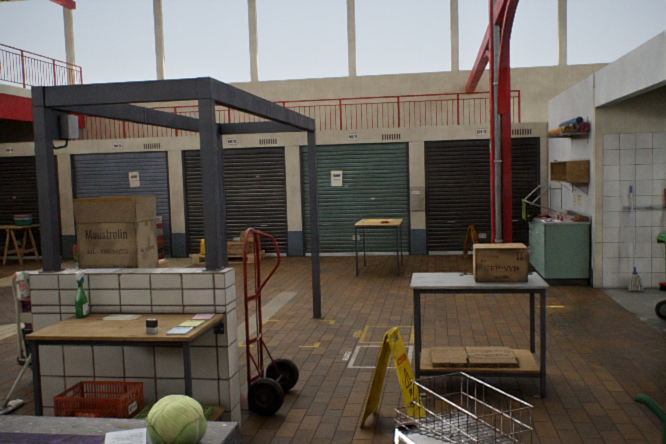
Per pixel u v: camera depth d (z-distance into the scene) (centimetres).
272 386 444.2
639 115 847.0
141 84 399.0
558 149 1112.2
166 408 157.0
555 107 1132.7
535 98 1934.0
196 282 396.8
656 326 658.3
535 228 971.9
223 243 753.6
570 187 1018.6
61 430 173.0
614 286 868.7
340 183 1280.6
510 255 471.9
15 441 166.0
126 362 408.2
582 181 890.2
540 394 467.8
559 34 1909.2
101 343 351.2
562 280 897.2
